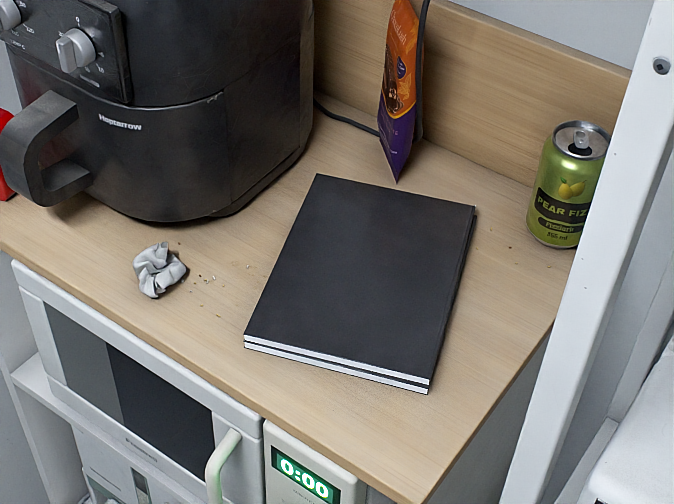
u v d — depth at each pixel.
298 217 0.939
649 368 1.053
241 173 0.926
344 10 1.017
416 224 0.937
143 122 0.827
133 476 1.280
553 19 0.905
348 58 1.055
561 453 1.298
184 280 0.900
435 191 1.000
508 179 1.017
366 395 0.813
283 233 0.949
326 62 1.080
